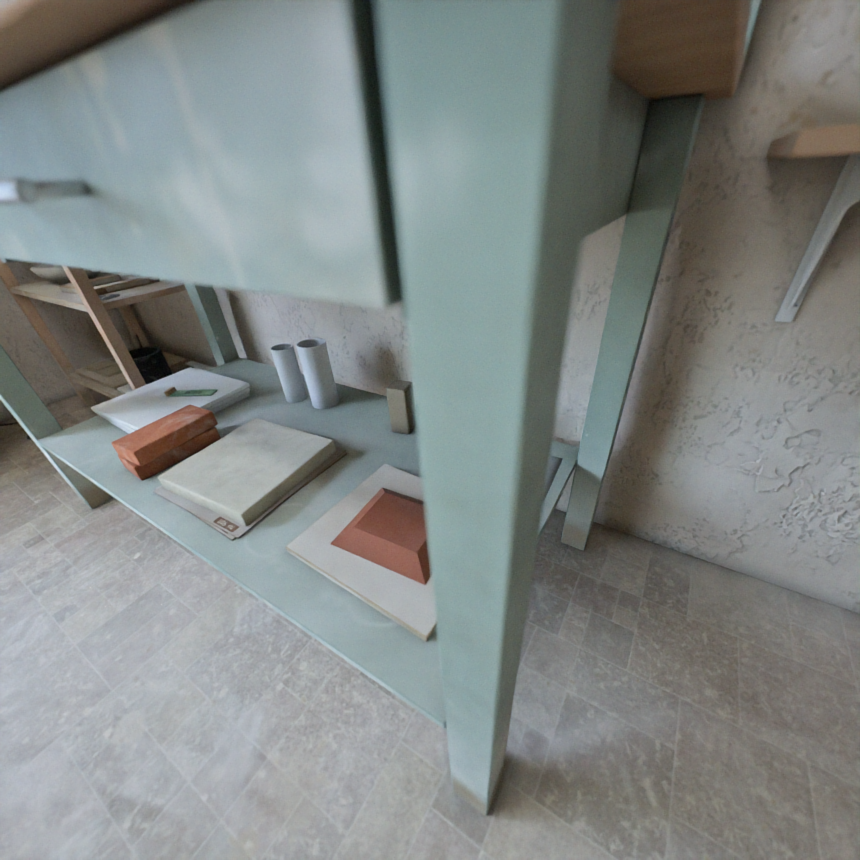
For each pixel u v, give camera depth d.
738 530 0.829
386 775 0.612
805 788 0.574
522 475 0.190
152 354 1.406
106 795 0.609
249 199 0.185
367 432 0.967
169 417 0.920
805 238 0.554
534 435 0.189
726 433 0.742
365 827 0.564
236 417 1.065
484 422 0.180
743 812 0.556
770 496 0.759
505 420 0.173
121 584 0.938
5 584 0.956
